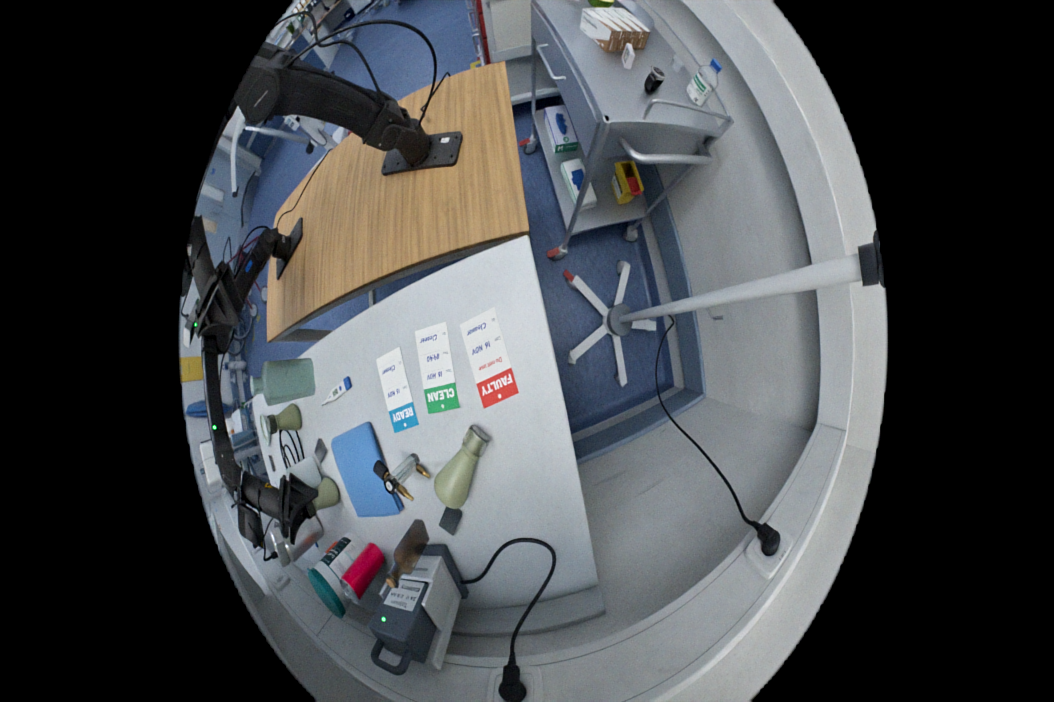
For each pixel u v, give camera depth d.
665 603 0.235
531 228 1.234
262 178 1.234
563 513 0.334
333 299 0.378
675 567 0.293
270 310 0.377
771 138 0.229
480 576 0.324
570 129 0.879
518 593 0.334
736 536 0.249
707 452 0.541
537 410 0.334
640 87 0.364
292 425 0.298
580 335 1.234
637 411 1.069
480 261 0.334
